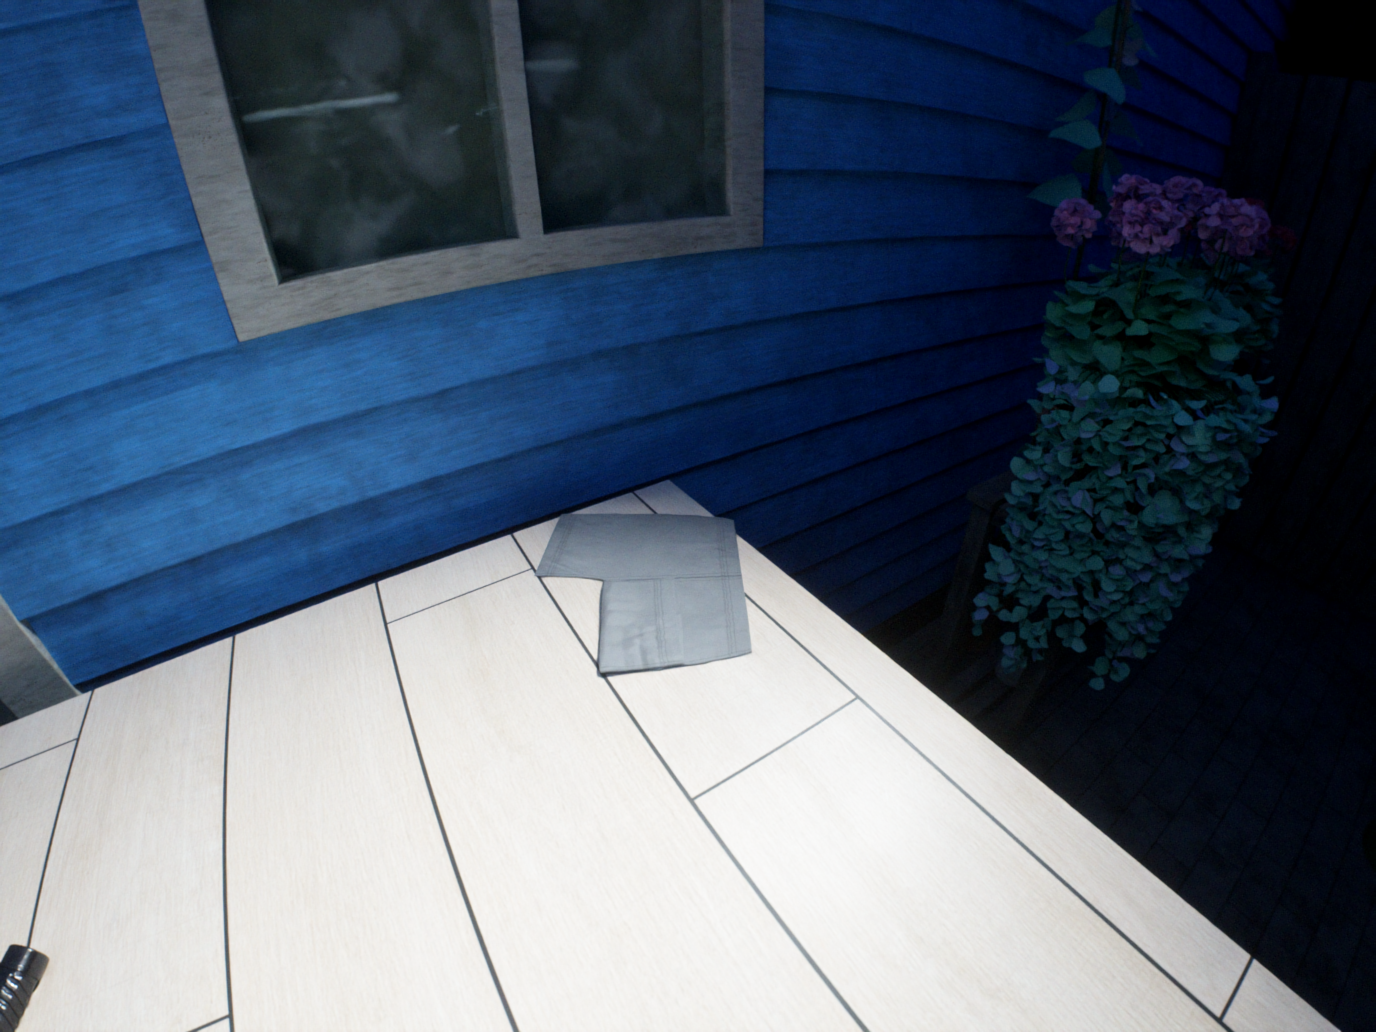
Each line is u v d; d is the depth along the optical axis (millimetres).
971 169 991
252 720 498
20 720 473
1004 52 889
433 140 607
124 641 597
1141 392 641
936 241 1051
